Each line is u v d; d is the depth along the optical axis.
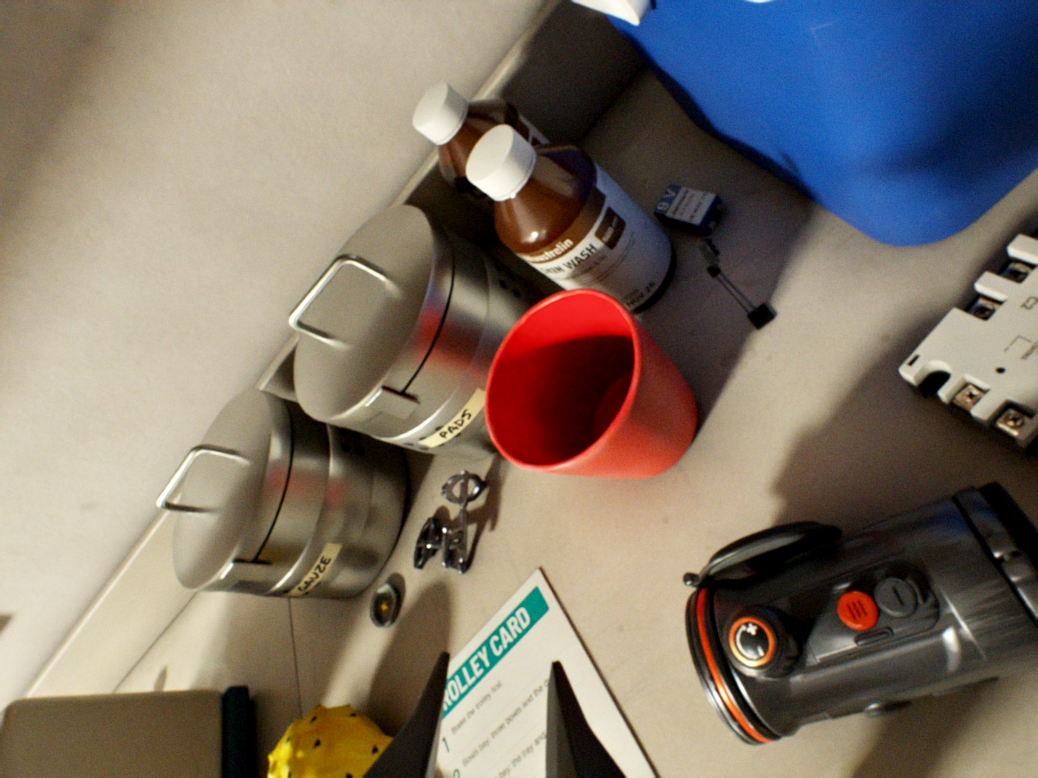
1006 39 0.208
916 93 0.211
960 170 0.252
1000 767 0.221
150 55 0.386
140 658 0.797
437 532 0.481
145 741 0.488
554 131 0.512
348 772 0.391
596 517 0.382
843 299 0.322
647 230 0.377
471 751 0.384
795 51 0.203
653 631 0.331
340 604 0.536
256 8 0.391
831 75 0.207
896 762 0.242
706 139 0.428
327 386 0.400
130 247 0.461
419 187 0.499
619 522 0.370
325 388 0.402
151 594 0.717
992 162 0.257
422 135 0.491
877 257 0.317
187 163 0.437
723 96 0.311
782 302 0.345
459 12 0.439
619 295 0.391
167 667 0.736
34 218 0.422
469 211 0.533
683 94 0.379
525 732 0.362
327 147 0.468
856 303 0.316
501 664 0.391
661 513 0.352
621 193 0.360
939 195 0.263
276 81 0.424
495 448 0.456
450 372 0.385
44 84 0.375
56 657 0.729
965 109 0.225
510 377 0.356
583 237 0.343
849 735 0.255
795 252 0.350
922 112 0.219
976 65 0.211
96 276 0.465
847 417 0.300
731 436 0.339
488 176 0.317
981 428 0.251
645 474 0.347
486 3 0.442
